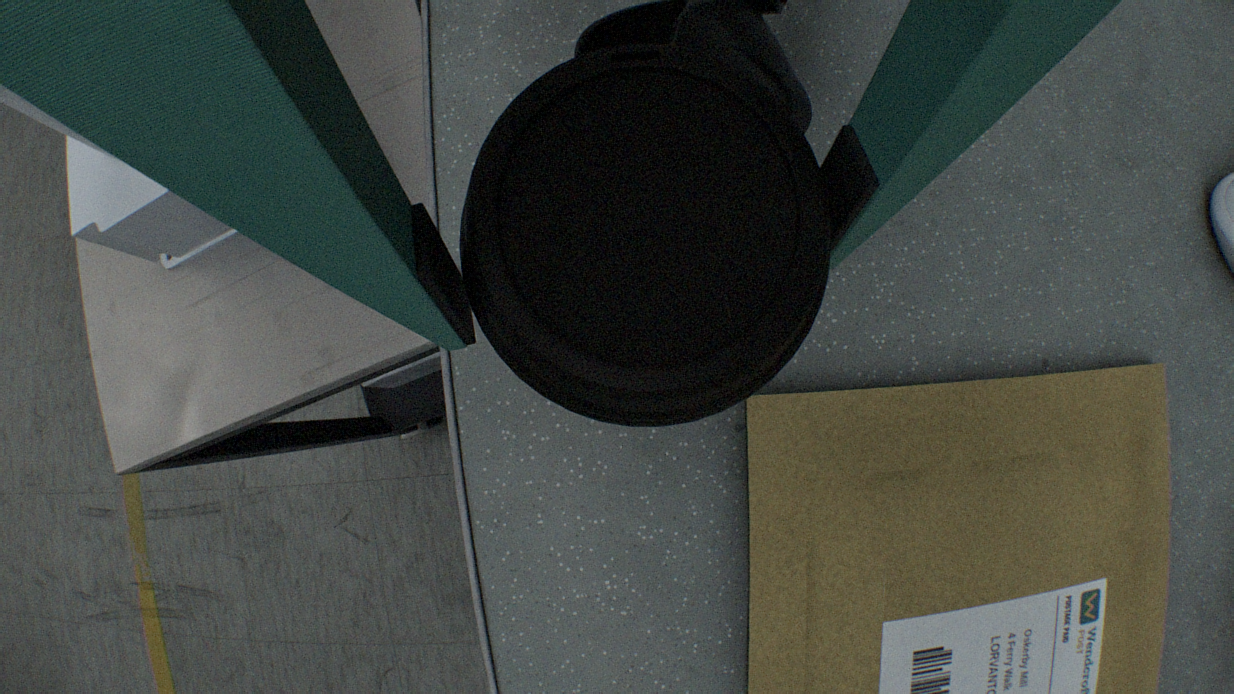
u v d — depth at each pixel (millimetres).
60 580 977
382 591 954
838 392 181
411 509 972
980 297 190
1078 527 159
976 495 164
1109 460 164
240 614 955
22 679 944
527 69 210
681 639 180
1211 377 180
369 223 64
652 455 189
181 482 996
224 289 336
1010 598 158
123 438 326
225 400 327
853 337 191
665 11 153
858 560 165
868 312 192
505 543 187
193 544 978
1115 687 150
